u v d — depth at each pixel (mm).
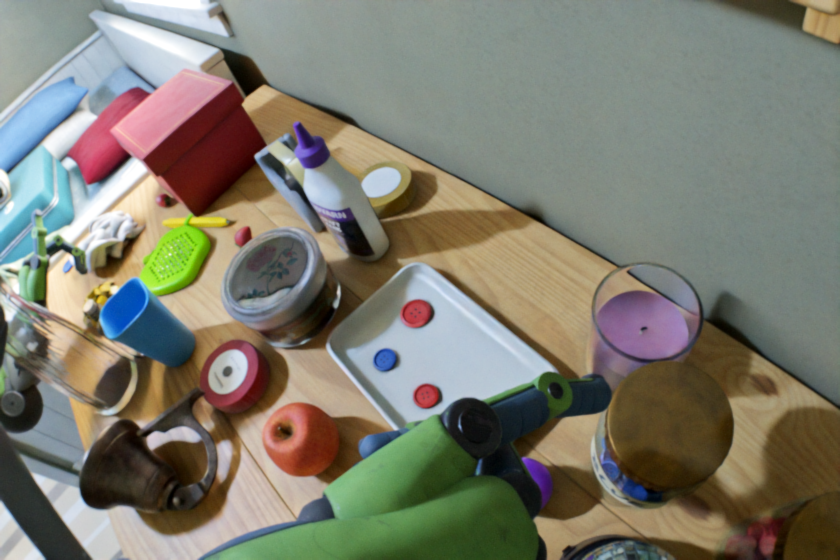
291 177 535
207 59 748
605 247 435
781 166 228
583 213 424
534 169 433
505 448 162
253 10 627
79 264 556
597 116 322
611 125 318
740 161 251
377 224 472
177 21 954
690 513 292
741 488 289
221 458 413
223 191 649
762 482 286
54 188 1197
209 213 634
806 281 265
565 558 282
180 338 469
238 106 598
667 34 229
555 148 387
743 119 229
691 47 223
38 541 61
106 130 1271
